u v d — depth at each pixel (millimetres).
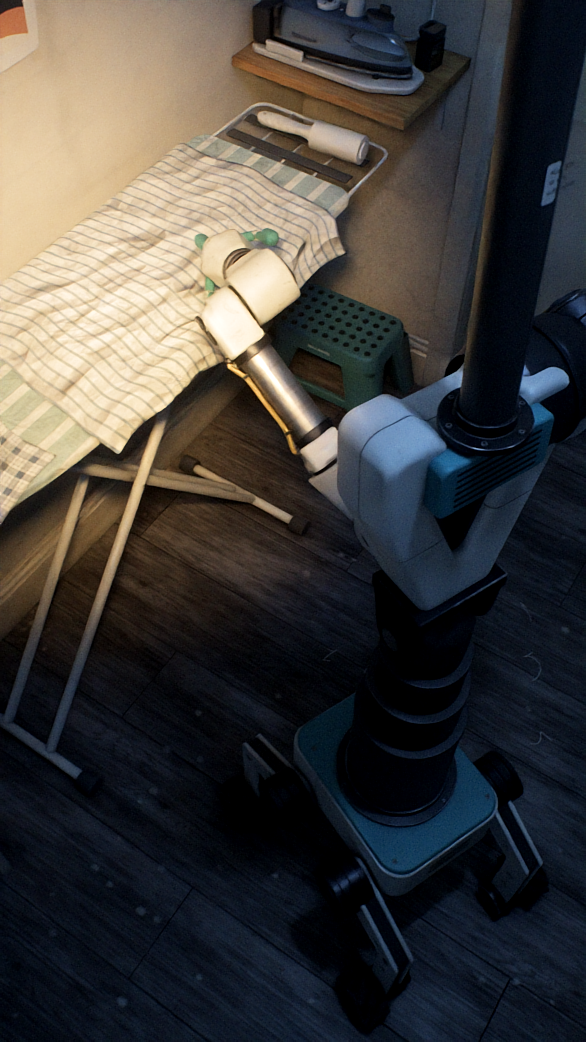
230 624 2195
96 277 1583
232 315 1271
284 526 2357
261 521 2365
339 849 1901
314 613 2215
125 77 1687
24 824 1922
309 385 2512
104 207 1681
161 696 2088
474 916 1831
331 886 1522
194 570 2279
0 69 1436
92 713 2063
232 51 1915
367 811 1529
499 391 841
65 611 2209
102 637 2171
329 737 1609
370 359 2366
